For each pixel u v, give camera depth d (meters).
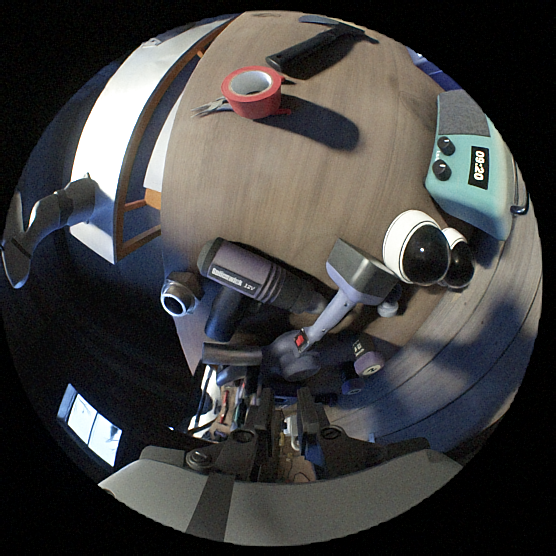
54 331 0.736
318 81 0.090
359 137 0.134
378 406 0.345
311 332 0.226
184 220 0.206
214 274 0.187
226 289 0.209
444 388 0.160
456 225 0.165
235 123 0.136
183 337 0.352
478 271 0.149
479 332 0.121
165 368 1.347
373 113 0.107
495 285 0.095
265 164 0.167
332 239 0.213
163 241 0.224
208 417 0.176
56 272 0.950
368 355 0.249
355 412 0.433
